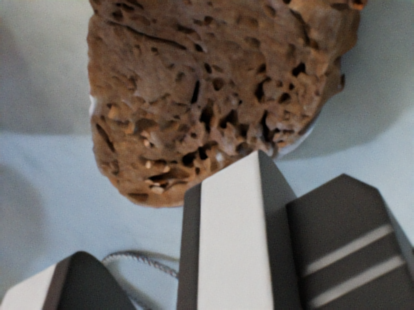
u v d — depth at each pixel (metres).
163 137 0.265
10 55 0.295
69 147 0.314
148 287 0.353
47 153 0.323
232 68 0.235
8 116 0.318
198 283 0.060
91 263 0.080
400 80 0.231
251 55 0.230
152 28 0.237
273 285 0.055
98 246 0.350
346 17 0.214
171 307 0.356
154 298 0.357
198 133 0.259
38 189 0.342
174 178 0.278
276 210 0.068
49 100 0.302
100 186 0.322
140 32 0.243
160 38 0.240
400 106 0.236
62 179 0.330
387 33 0.223
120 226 0.333
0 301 0.421
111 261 0.353
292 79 0.228
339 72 0.227
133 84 0.257
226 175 0.073
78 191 0.330
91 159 0.313
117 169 0.283
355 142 0.252
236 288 0.057
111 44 0.248
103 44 0.250
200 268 0.062
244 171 0.071
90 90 0.264
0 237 0.380
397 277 0.056
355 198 0.067
